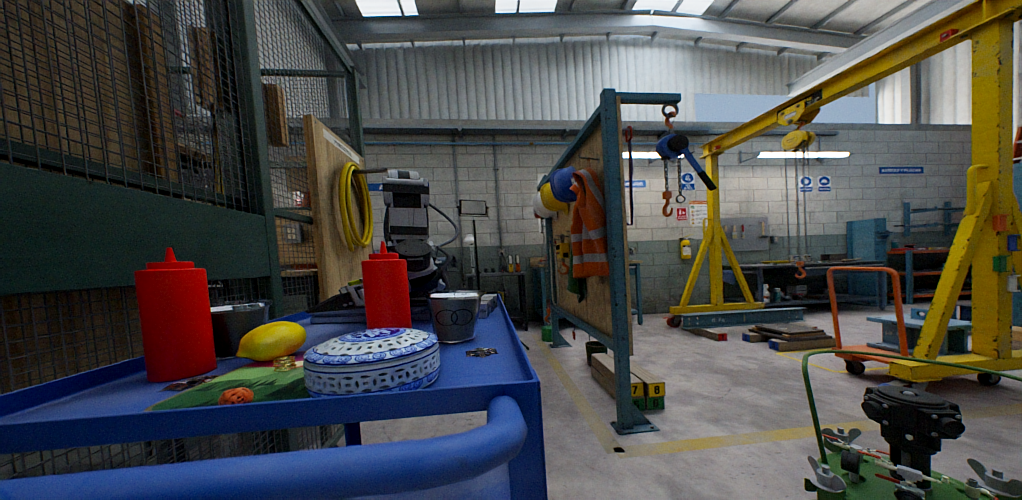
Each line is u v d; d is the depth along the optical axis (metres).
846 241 4.335
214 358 0.384
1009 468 1.055
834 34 8.548
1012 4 1.390
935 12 6.457
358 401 0.243
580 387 1.847
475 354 0.404
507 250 3.821
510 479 0.258
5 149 0.414
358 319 0.668
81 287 0.437
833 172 4.271
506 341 0.463
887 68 1.784
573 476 1.097
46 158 0.453
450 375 0.333
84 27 0.549
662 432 1.347
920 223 4.456
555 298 2.693
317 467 0.139
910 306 3.886
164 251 0.554
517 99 8.747
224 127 0.730
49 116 0.495
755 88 9.523
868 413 0.612
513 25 7.620
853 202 4.323
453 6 7.317
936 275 4.519
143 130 0.634
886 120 9.693
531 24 7.666
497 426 0.171
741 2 7.780
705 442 1.264
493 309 0.751
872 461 0.681
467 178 3.735
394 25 7.320
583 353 2.498
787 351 2.353
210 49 0.776
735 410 1.510
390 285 0.409
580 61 8.901
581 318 2.018
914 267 4.473
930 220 4.476
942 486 0.598
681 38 9.066
